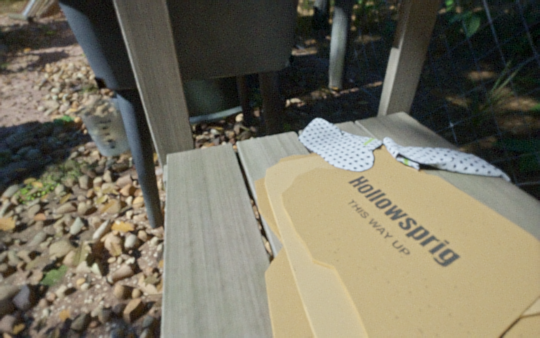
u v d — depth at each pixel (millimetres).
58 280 559
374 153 389
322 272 250
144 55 356
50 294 530
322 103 1193
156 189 590
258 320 232
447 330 205
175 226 317
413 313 215
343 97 1209
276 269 265
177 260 281
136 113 498
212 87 1011
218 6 418
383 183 338
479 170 368
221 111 1056
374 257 256
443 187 329
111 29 396
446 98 1137
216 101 1035
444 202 310
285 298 242
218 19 429
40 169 858
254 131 1020
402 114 522
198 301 247
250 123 1064
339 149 406
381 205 309
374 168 362
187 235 306
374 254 258
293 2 451
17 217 683
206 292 253
